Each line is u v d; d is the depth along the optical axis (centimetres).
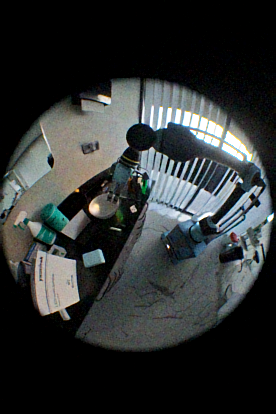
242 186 11.1
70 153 27.4
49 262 11.2
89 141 33.6
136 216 41.7
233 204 19.7
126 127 53.2
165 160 93.6
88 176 50.6
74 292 14.6
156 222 141.7
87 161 42.6
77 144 27.6
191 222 71.9
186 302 52.6
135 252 108.3
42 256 9.5
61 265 15.8
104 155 54.3
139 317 45.2
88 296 16.5
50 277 8.9
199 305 41.1
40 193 20.3
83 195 51.7
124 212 43.0
